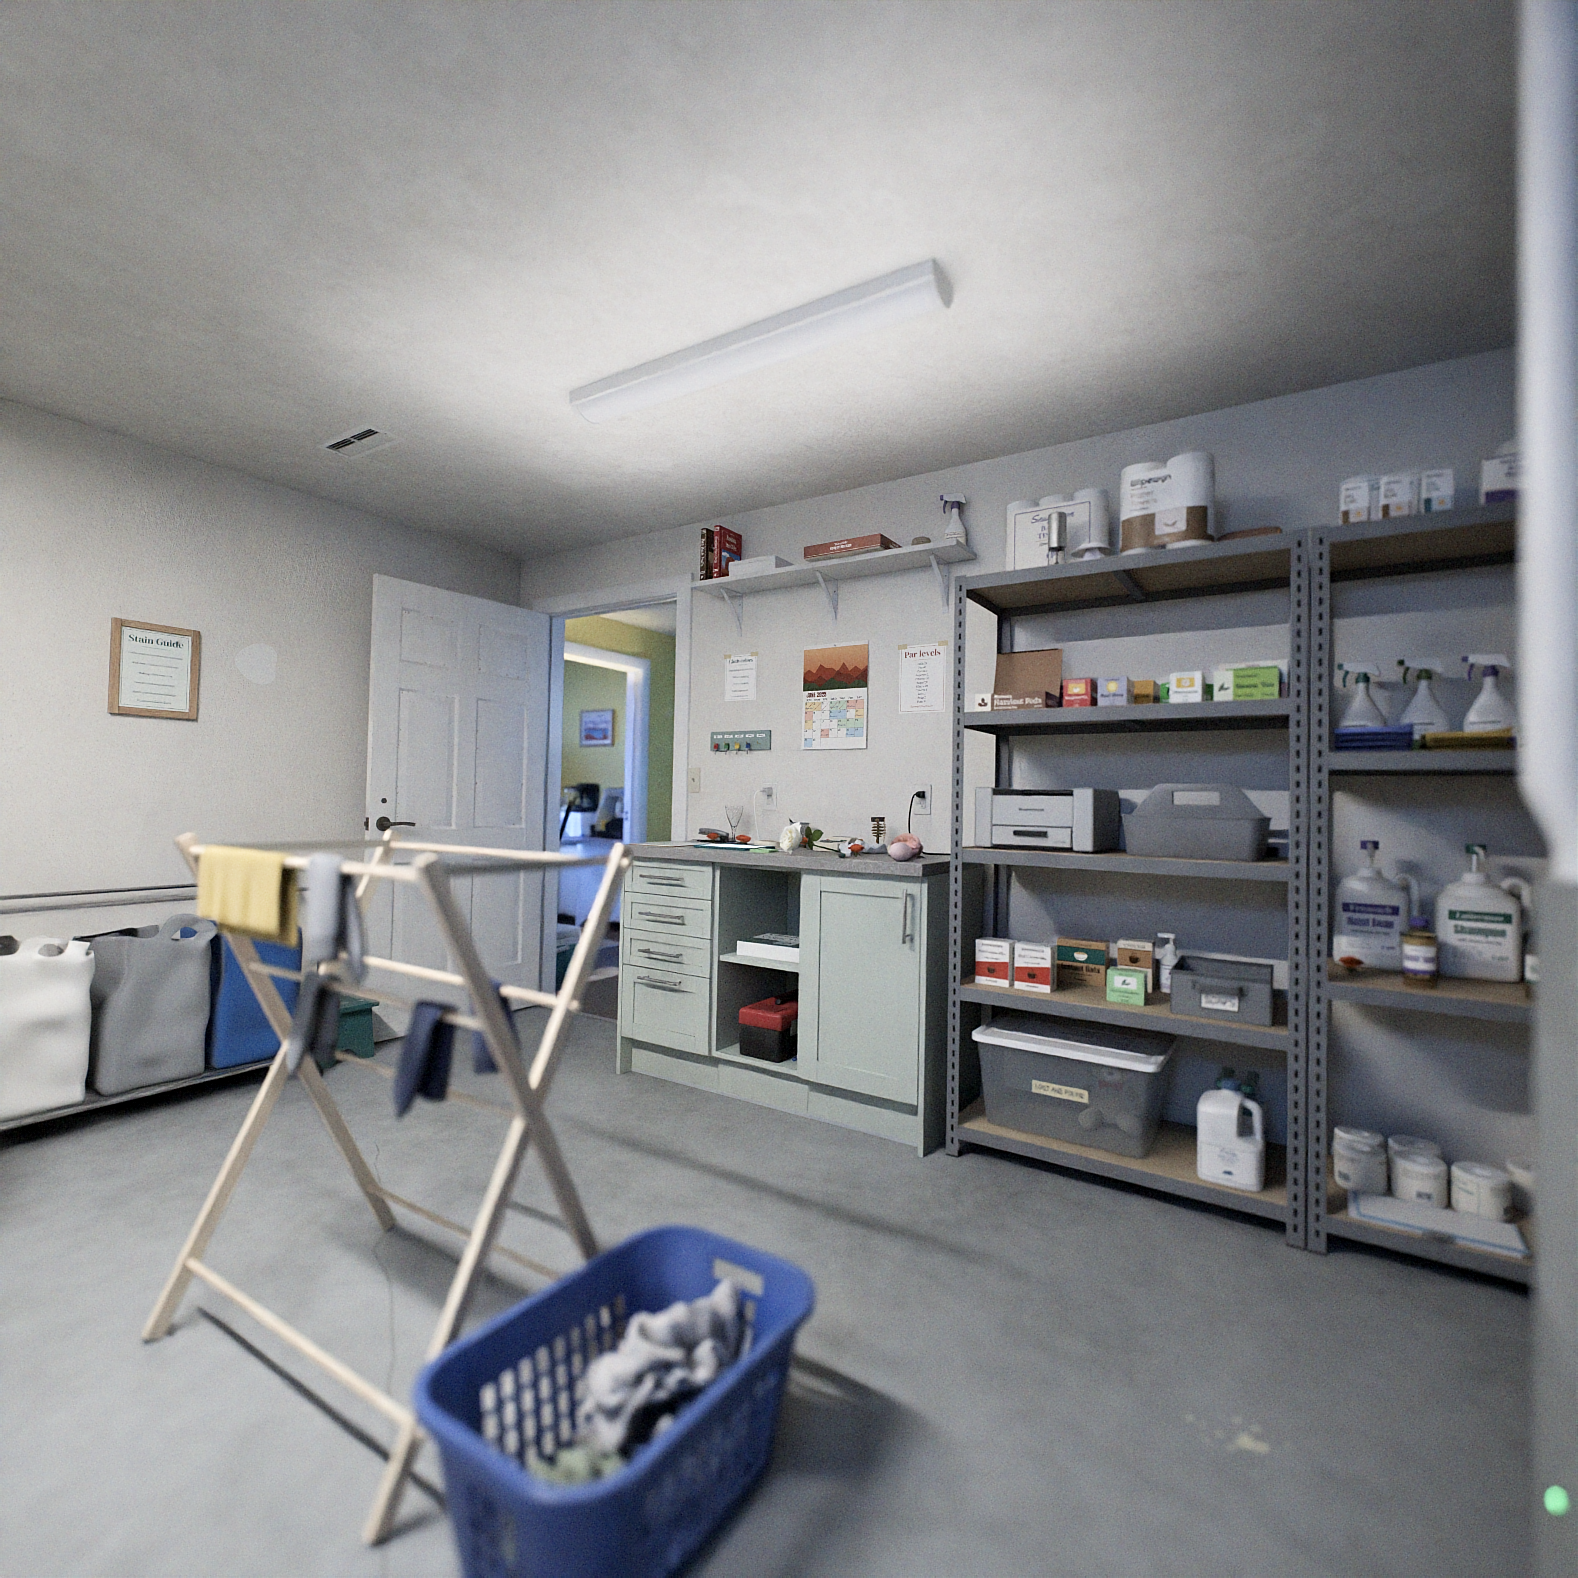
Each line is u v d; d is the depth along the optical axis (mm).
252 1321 1676
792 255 1906
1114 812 2620
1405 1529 1243
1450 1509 1281
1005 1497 1286
